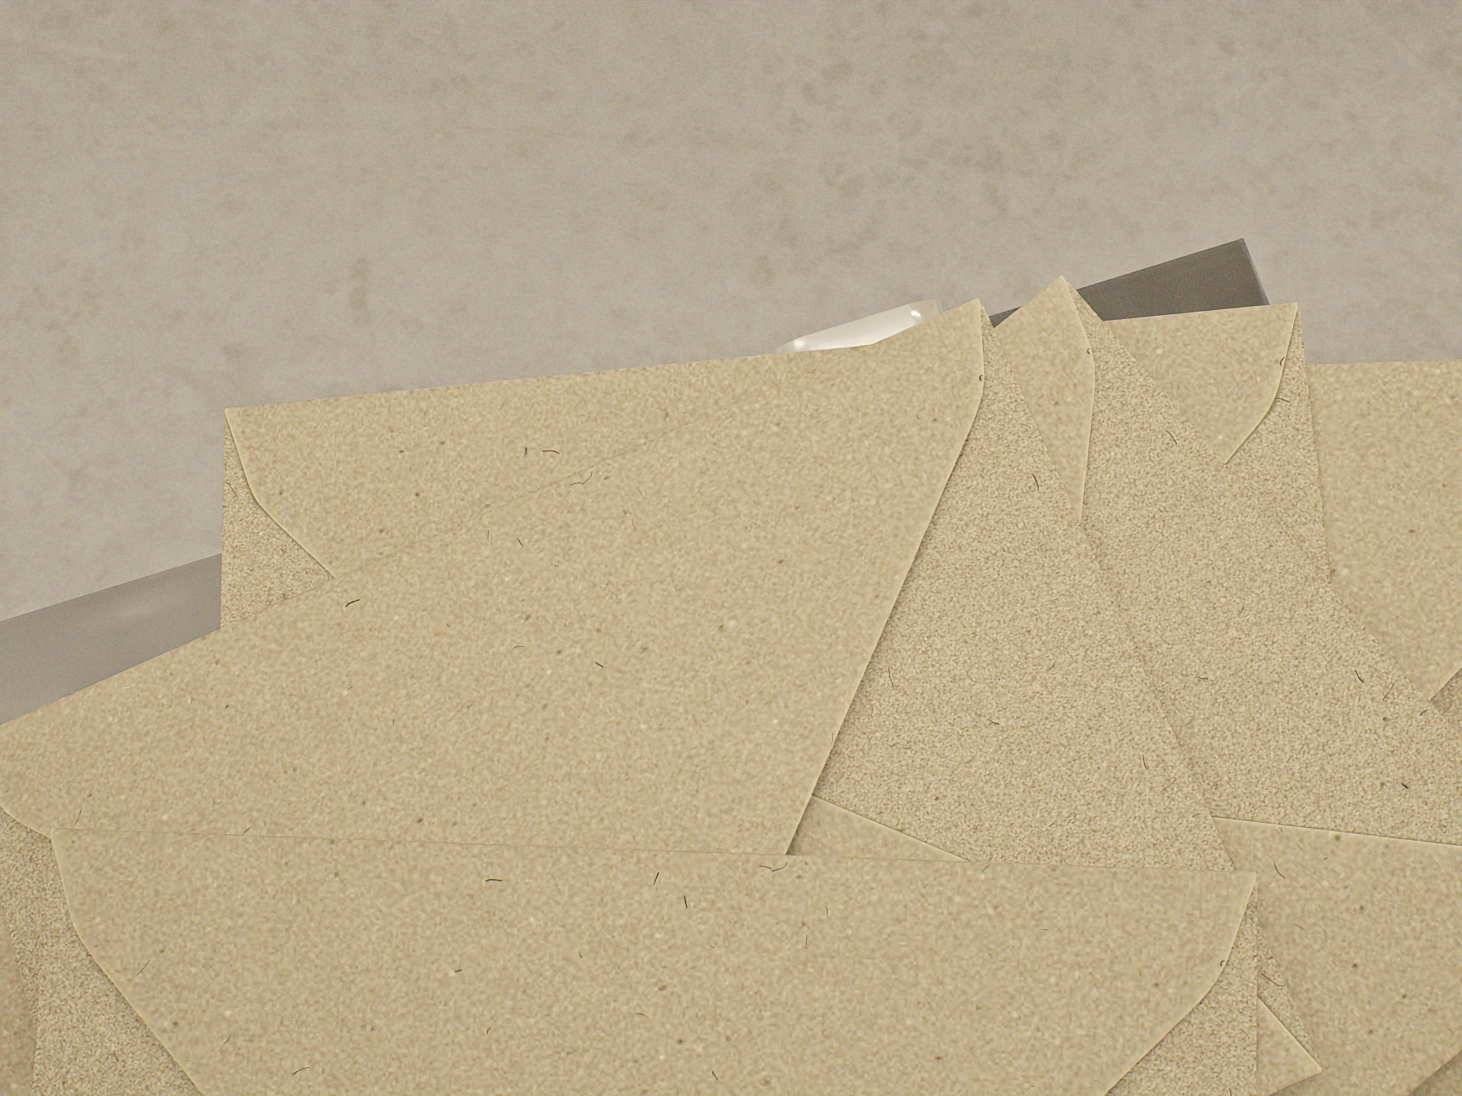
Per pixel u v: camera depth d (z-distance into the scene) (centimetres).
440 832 35.5
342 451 38.6
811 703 35.1
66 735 37.1
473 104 72.0
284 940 34.2
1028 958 33.2
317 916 34.2
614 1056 33.4
